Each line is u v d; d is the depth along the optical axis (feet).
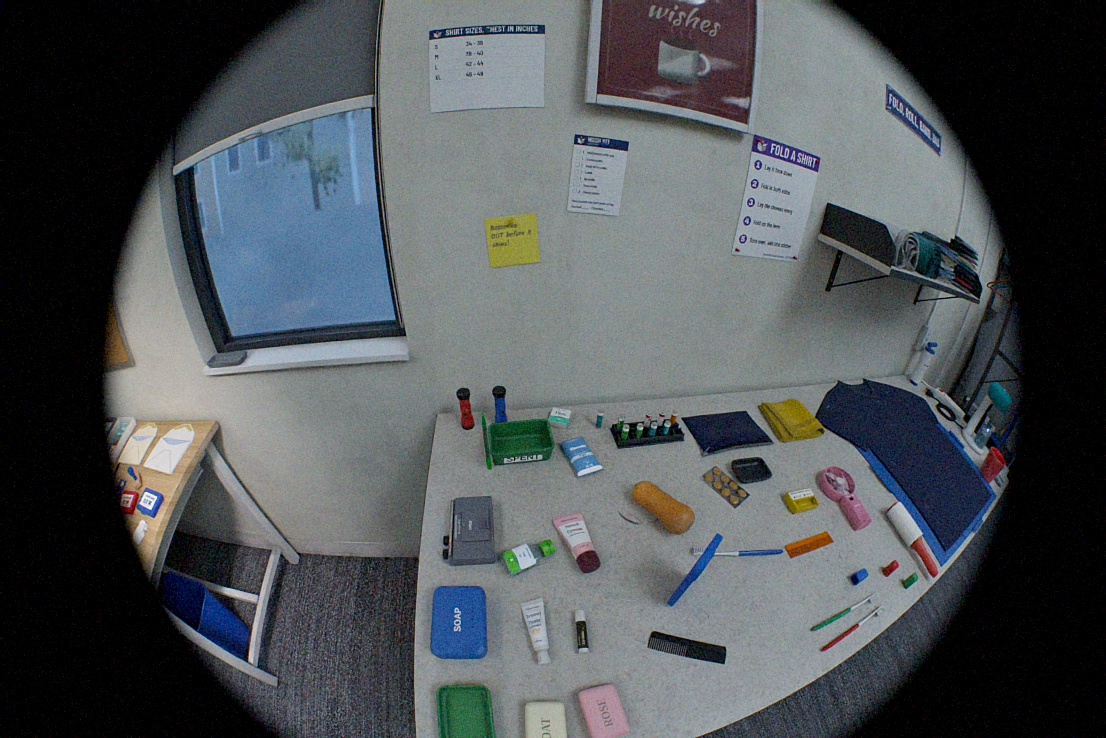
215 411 2.425
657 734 1.073
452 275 2.243
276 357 2.318
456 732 1.041
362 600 3.511
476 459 2.435
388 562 4.005
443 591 1.536
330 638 3.005
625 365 2.913
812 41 1.460
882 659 2.553
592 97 1.661
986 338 3.155
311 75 1.376
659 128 1.882
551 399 2.991
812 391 3.325
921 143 1.905
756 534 1.983
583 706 1.162
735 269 2.548
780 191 2.200
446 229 2.062
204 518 3.280
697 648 1.423
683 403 3.071
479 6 1.290
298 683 2.390
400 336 2.636
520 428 2.594
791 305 2.835
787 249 2.496
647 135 1.902
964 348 4.076
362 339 2.580
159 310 1.747
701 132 1.916
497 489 2.237
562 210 2.119
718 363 3.078
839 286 2.796
